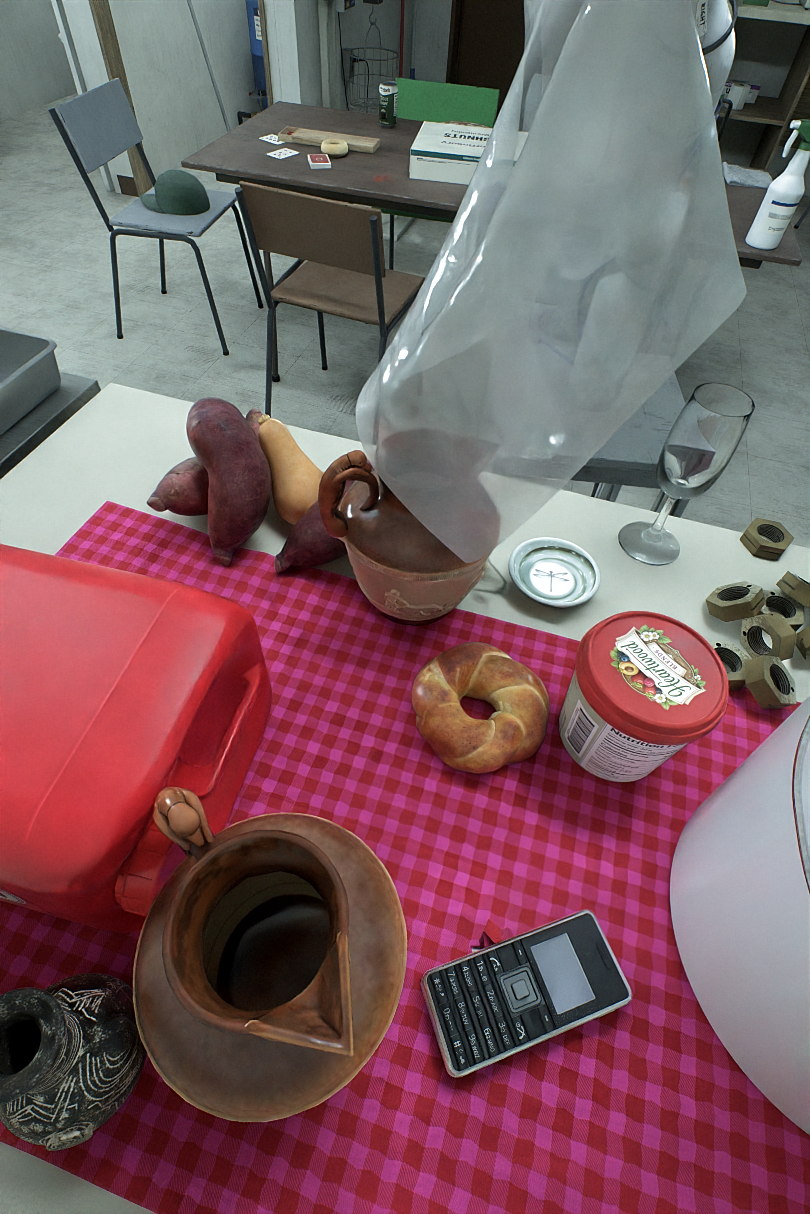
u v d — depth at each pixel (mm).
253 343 2632
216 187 3731
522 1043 389
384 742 535
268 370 2097
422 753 530
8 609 396
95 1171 358
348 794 505
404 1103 384
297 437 798
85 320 2686
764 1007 350
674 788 521
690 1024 416
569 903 460
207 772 417
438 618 612
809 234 3699
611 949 426
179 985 272
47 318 2682
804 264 3419
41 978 416
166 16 3475
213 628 399
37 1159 361
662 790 520
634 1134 379
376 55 3662
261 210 1700
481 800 507
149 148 3618
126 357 2519
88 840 315
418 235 3423
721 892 383
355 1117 378
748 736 555
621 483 1047
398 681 574
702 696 449
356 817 493
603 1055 404
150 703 361
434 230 3476
